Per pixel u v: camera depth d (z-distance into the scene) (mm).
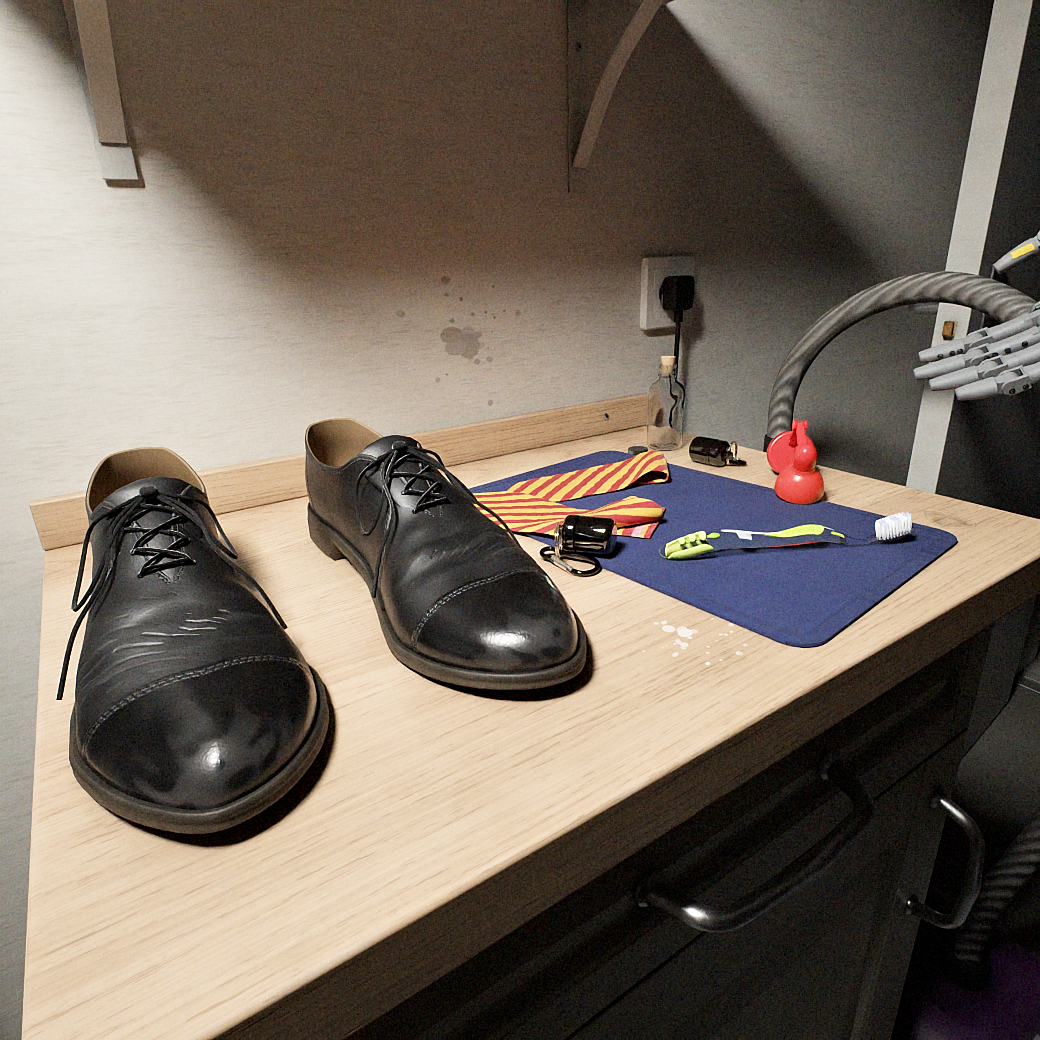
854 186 973
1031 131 836
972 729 1503
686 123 774
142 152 503
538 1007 330
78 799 274
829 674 338
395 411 674
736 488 601
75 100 473
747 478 635
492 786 273
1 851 584
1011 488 1199
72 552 520
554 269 731
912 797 540
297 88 547
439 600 349
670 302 802
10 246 476
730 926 330
